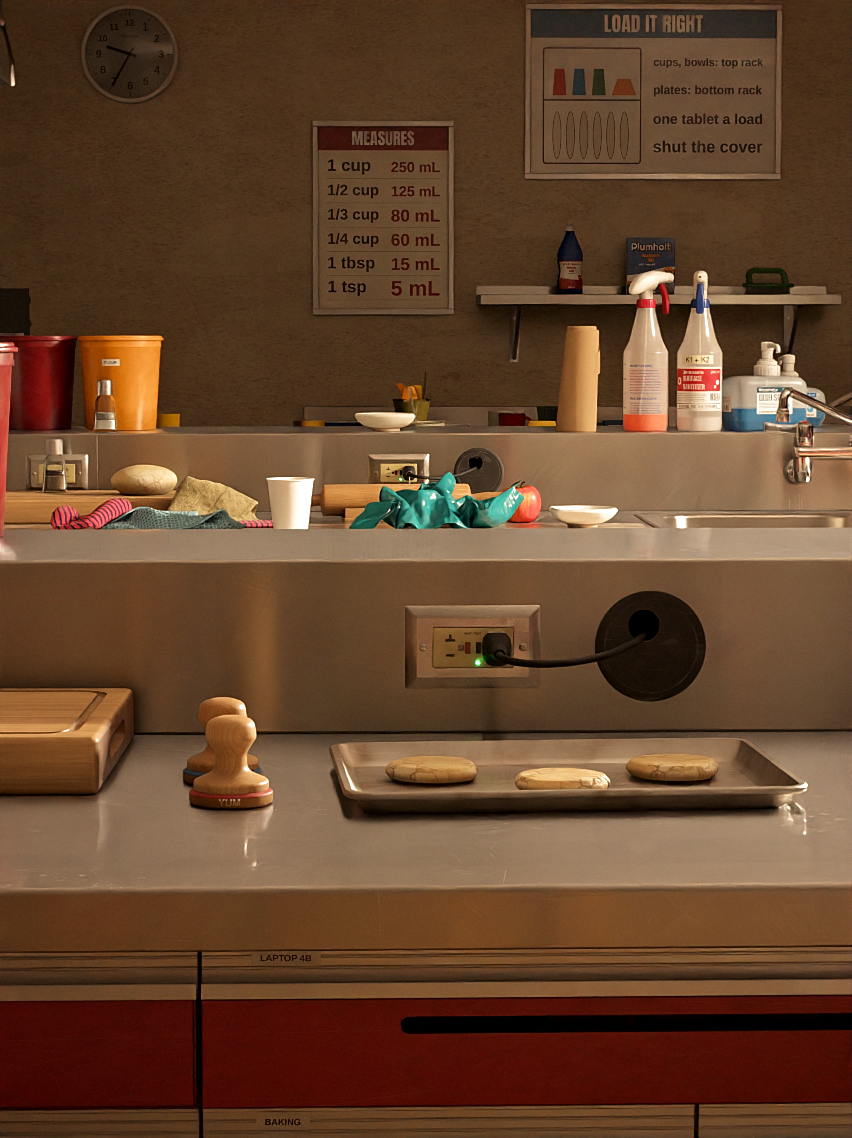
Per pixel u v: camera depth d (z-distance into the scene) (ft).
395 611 7.569
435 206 28.060
